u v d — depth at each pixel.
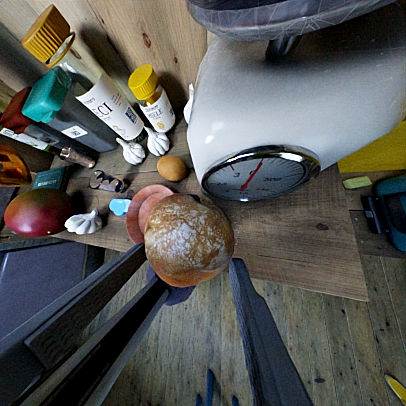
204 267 0.060
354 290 0.115
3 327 0.600
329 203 0.136
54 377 0.291
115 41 0.162
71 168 0.340
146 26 0.148
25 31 0.157
